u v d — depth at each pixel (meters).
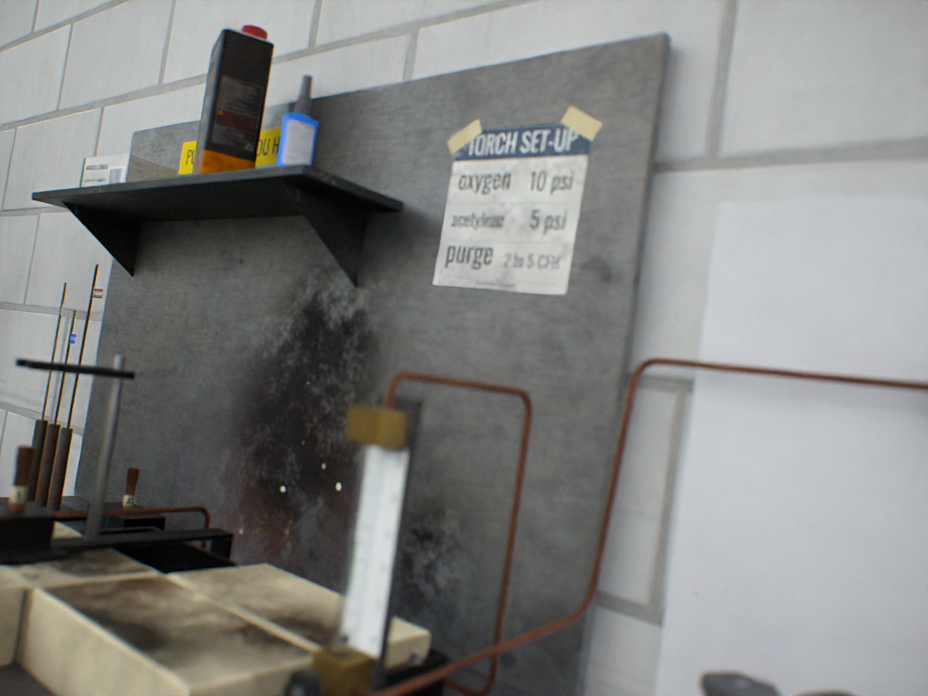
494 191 0.814
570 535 0.709
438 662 0.655
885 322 0.578
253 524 0.993
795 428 0.608
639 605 0.685
